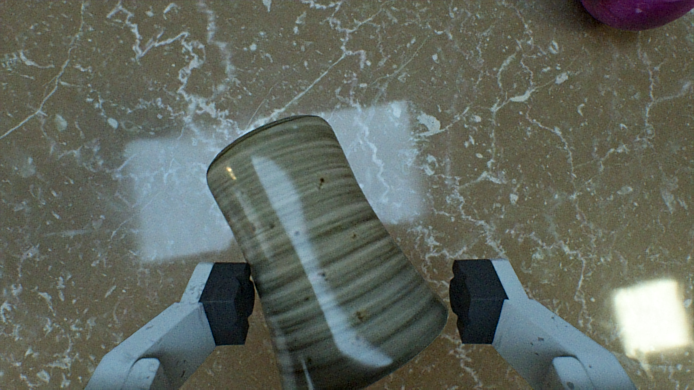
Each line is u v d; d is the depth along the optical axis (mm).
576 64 252
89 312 235
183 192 240
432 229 244
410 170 245
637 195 250
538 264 246
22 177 237
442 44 249
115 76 241
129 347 89
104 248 237
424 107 247
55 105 239
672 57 254
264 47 245
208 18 244
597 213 249
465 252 245
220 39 244
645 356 246
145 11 243
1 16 240
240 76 244
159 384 84
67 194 237
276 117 244
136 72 242
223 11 245
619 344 246
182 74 243
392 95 247
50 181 237
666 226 250
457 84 249
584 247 248
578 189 249
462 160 247
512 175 248
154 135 241
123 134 240
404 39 248
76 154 238
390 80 247
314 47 246
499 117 249
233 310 103
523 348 96
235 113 243
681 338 248
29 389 232
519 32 251
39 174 237
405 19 249
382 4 249
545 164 249
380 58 247
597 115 251
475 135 248
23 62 239
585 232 248
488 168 247
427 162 246
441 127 247
